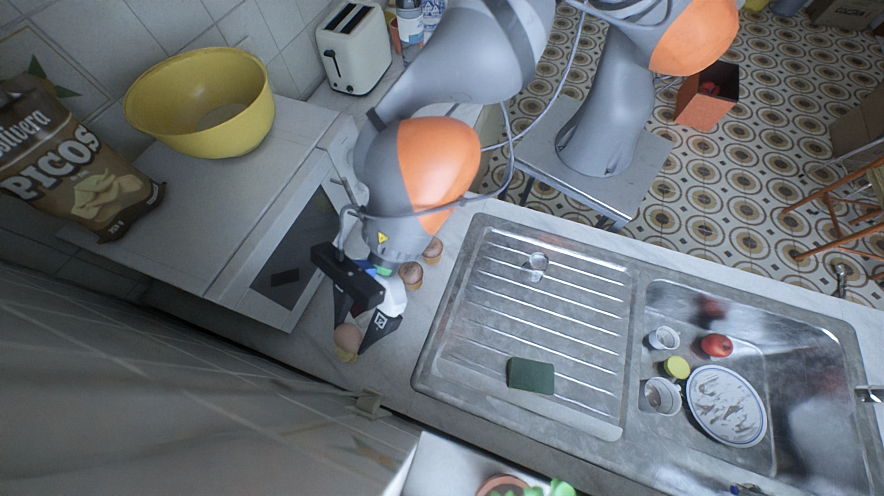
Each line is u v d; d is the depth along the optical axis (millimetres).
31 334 222
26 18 479
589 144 848
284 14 905
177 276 491
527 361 655
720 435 749
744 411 778
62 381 92
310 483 168
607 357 689
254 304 555
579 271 783
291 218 578
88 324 325
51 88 524
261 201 557
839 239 1556
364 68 1014
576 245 812
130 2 584
